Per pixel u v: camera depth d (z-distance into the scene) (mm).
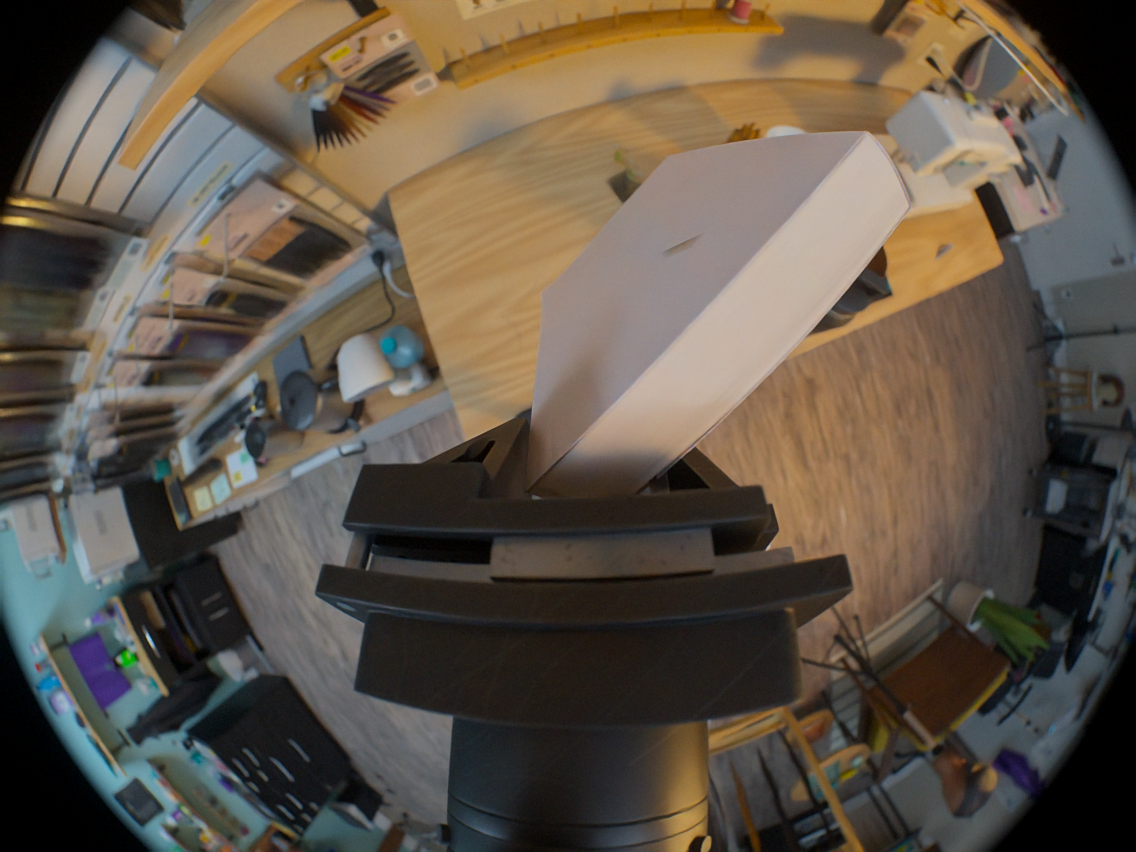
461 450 105
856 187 62
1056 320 949
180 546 1049
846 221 67
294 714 1420
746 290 77
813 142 72
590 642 58
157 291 385
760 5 310
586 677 54
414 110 431
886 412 1303
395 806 1628
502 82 443
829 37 363
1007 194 386
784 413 1341
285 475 1372
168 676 783
